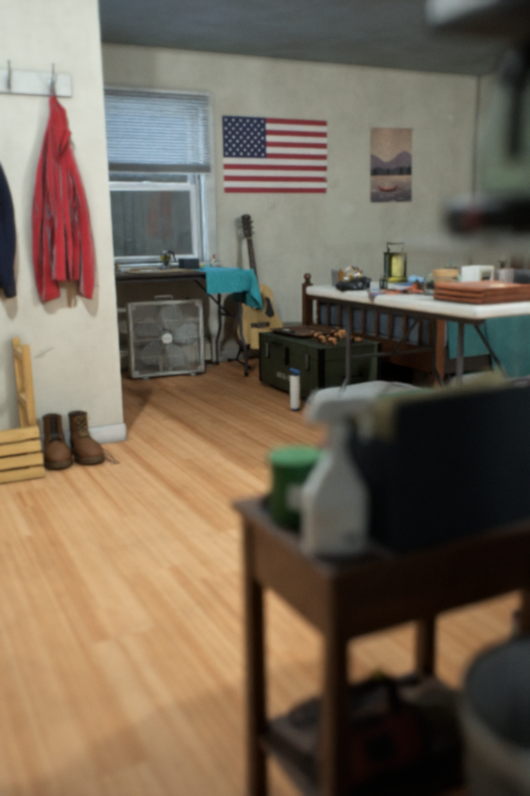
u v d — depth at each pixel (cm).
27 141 335.4
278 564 120.5
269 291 577.4
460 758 129.9
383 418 108.3
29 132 335.1
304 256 613.4
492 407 111.4
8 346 348.0
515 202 75.1
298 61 579.7
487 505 114.7
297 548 110.9
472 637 195.4
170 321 535.1
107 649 192.7
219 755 153.6
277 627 201.7
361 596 107.8
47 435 347.9
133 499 297.9
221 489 307.5
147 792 144.1
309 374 447.9
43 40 330.8
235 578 230.0
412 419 104.8
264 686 136.3
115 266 540.3
